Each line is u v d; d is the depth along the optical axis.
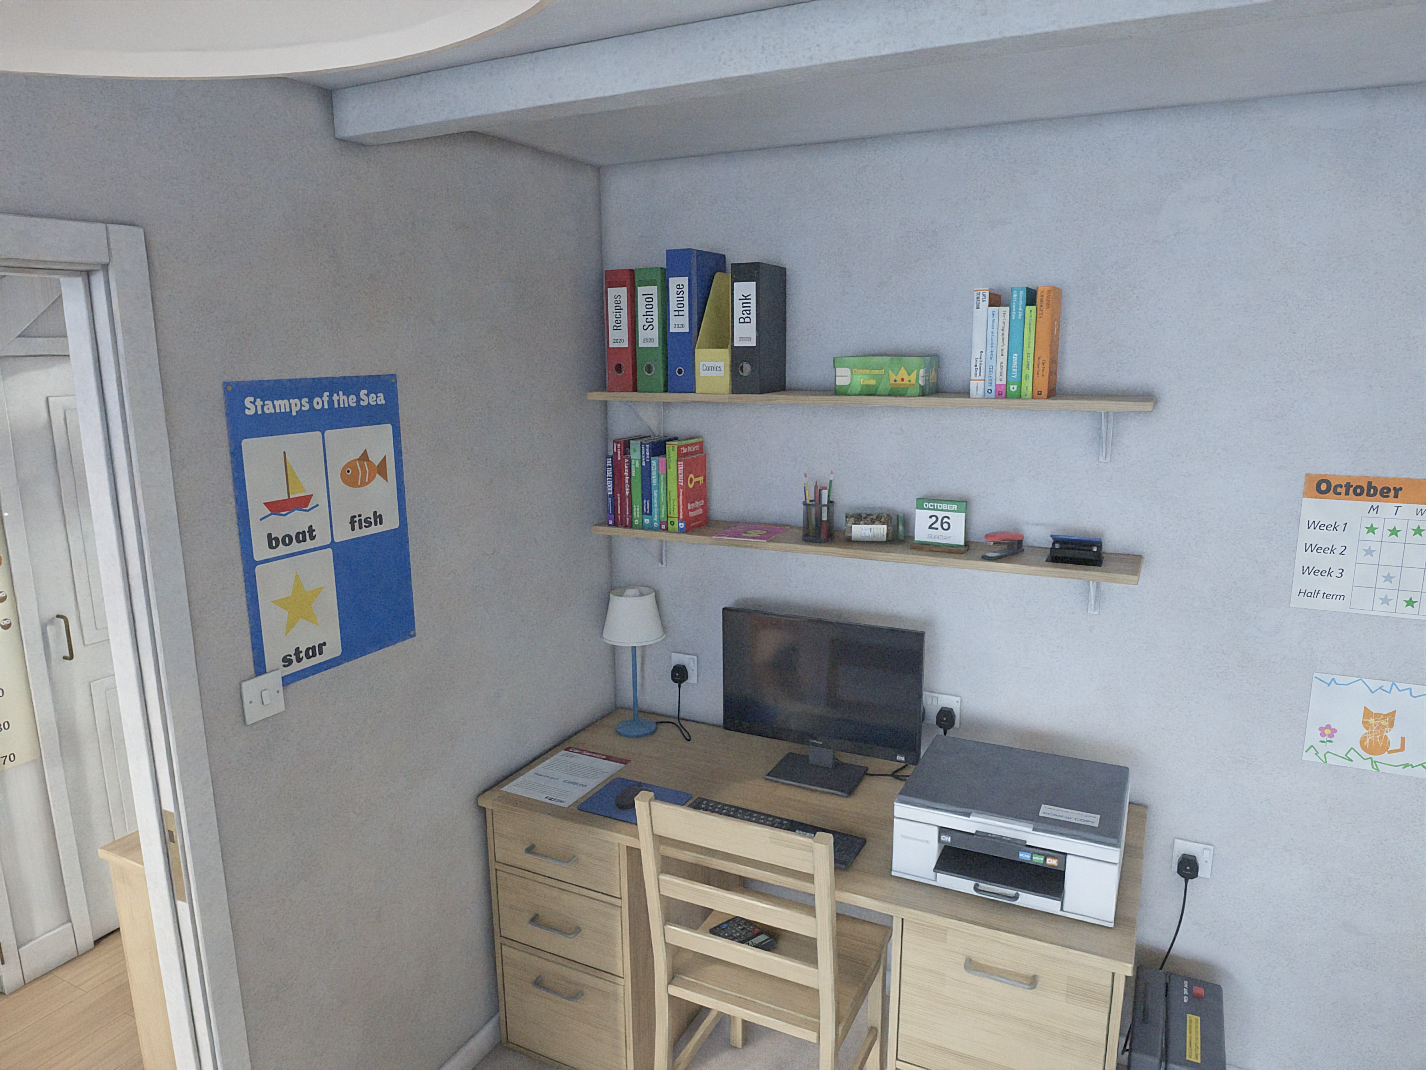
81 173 1.410
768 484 2.582
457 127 1.751
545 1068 2.426
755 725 2.491
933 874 1.935
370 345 1.951
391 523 2.043
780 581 2.620
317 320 1.826
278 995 1.868
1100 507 2.206
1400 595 1.963
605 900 2.241
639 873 2.251
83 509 2.797
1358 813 2.075
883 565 2.475
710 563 2.711
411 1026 2.226
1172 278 2.051
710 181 2.496
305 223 1.782
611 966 2.274
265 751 1.798
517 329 2.375
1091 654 2.276
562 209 2.500
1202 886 2.256
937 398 2.114
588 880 2.255
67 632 2.751
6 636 2.640
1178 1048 1.925
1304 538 2.026
